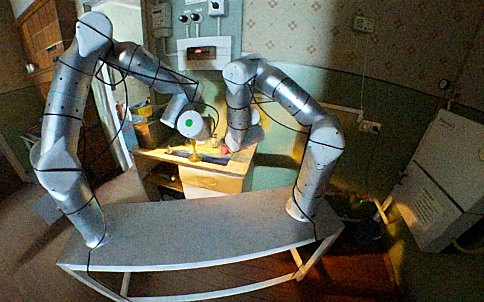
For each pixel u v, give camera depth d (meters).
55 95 0.283
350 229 1.411
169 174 1.301
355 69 0.861
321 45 0.855
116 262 0.462
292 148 1.270
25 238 0.997
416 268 0.751
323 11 0.747
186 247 0.554
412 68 0.724
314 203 0.631
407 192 0.785
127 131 2.155
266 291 0.991
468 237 0.450
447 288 0.501
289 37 0.884
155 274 1.041
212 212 0.705
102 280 0.914
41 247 0.980
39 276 0.784
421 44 0.636
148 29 1.051
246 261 1.196
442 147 0.573
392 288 0.873
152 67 0.485
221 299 0.939
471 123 0.419
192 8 0.897
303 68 0.960
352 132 1.067
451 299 0.458
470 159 0.417
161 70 0.509
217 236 0.604
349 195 1.255
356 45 0.787
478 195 0.365
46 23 0.976
